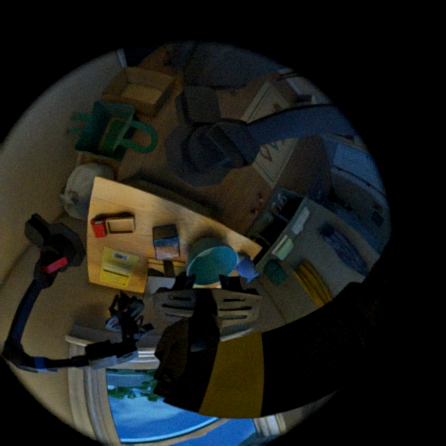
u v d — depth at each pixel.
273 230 1.425
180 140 0.235
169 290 0.169
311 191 1.258
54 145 0.248
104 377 0.235
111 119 0.486
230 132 0.127
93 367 0.124
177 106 0.169
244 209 1.276
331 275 0.622
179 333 0.083
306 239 0.982
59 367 0.074
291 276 1.081
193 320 0.114
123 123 0.543
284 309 1.030
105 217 0.309
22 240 0.266
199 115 0.168
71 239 0.318
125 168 0.793
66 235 0.303
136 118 0.479
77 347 0.233
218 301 0.141
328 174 1.037
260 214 1.344
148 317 0.510
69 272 0.442
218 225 0.436
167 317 0.161
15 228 0.196
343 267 0.498
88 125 0.317
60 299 0.324
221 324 0.109
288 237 1.069
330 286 0.603
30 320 0.157
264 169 0.989
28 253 0.310
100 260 0.413
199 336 0.077
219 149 0.169
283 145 0.791
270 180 1.080
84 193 0.503
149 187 0.775
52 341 0.182
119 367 0.307
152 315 0.529
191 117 0.170
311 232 0.927
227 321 0.143
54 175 0.393
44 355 0.115
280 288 1.170
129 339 0.210
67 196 0.410
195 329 0.084
